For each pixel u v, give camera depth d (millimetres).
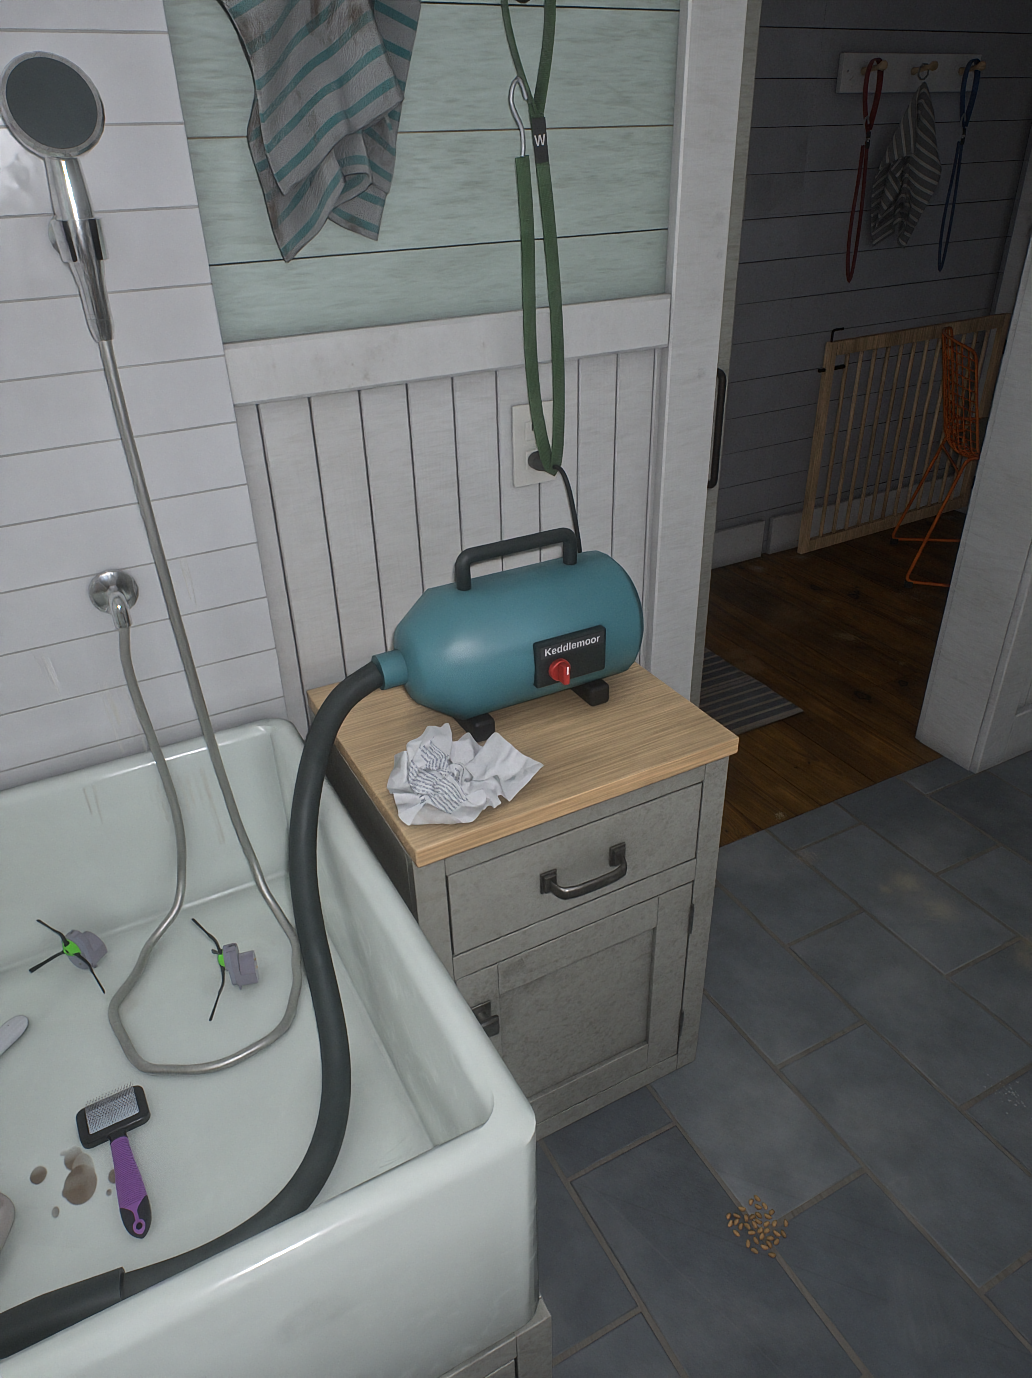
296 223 1029
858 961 1785
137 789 1203
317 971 1057
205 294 1020
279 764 1255
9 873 1171
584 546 1443
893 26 2799
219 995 1148
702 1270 1308
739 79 1205
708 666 2774
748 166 2778
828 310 3158
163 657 1179
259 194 1023
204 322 1032
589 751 1149
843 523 3627
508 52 1079
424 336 1159
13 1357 609
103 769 1179
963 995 1709
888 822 2141
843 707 2569
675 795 1182
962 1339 1226
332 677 1335
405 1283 737
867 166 2976
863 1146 1461
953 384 3249
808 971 1769
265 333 1089
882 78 2783
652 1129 1497
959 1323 1242
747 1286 1289
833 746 2408
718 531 3351
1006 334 3469
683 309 1317
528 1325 869
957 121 3065
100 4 872
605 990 1311
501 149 1123
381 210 1083
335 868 1082
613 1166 1444
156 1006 1166
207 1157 989
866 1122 1496
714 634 2964
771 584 3279
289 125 961
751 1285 1290
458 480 1294
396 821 1042
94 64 889
